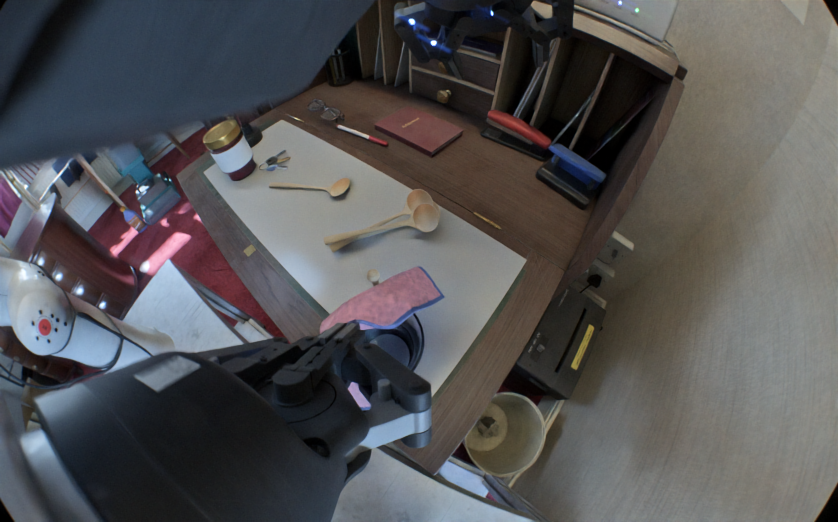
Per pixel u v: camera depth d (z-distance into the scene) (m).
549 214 0.408
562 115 0.558
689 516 0.116
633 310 0.676
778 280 0.172
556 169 0.446
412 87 0.610
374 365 0.108
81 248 0.663
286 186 0.430
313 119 0.567
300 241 0.378
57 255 0.507
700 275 0.419
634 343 0.569
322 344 0.145
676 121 0.389
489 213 0.407
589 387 0.653
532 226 0.394
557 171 0.443
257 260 0.362
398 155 0.483
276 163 0.472
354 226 0.392
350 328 0.165
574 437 0.542
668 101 0.220
